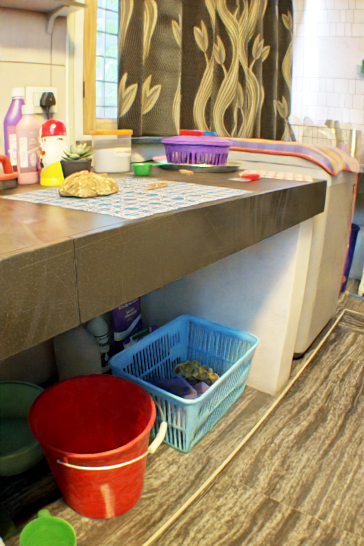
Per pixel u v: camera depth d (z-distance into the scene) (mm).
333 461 1088
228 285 1360
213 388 1025
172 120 1436
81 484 780
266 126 2103
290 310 1243
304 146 1269
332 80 2178
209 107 1591
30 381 1351
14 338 391
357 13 1897
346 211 1581
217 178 1014
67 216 538
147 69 1332
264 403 1312
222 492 1003
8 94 997
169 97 1394
